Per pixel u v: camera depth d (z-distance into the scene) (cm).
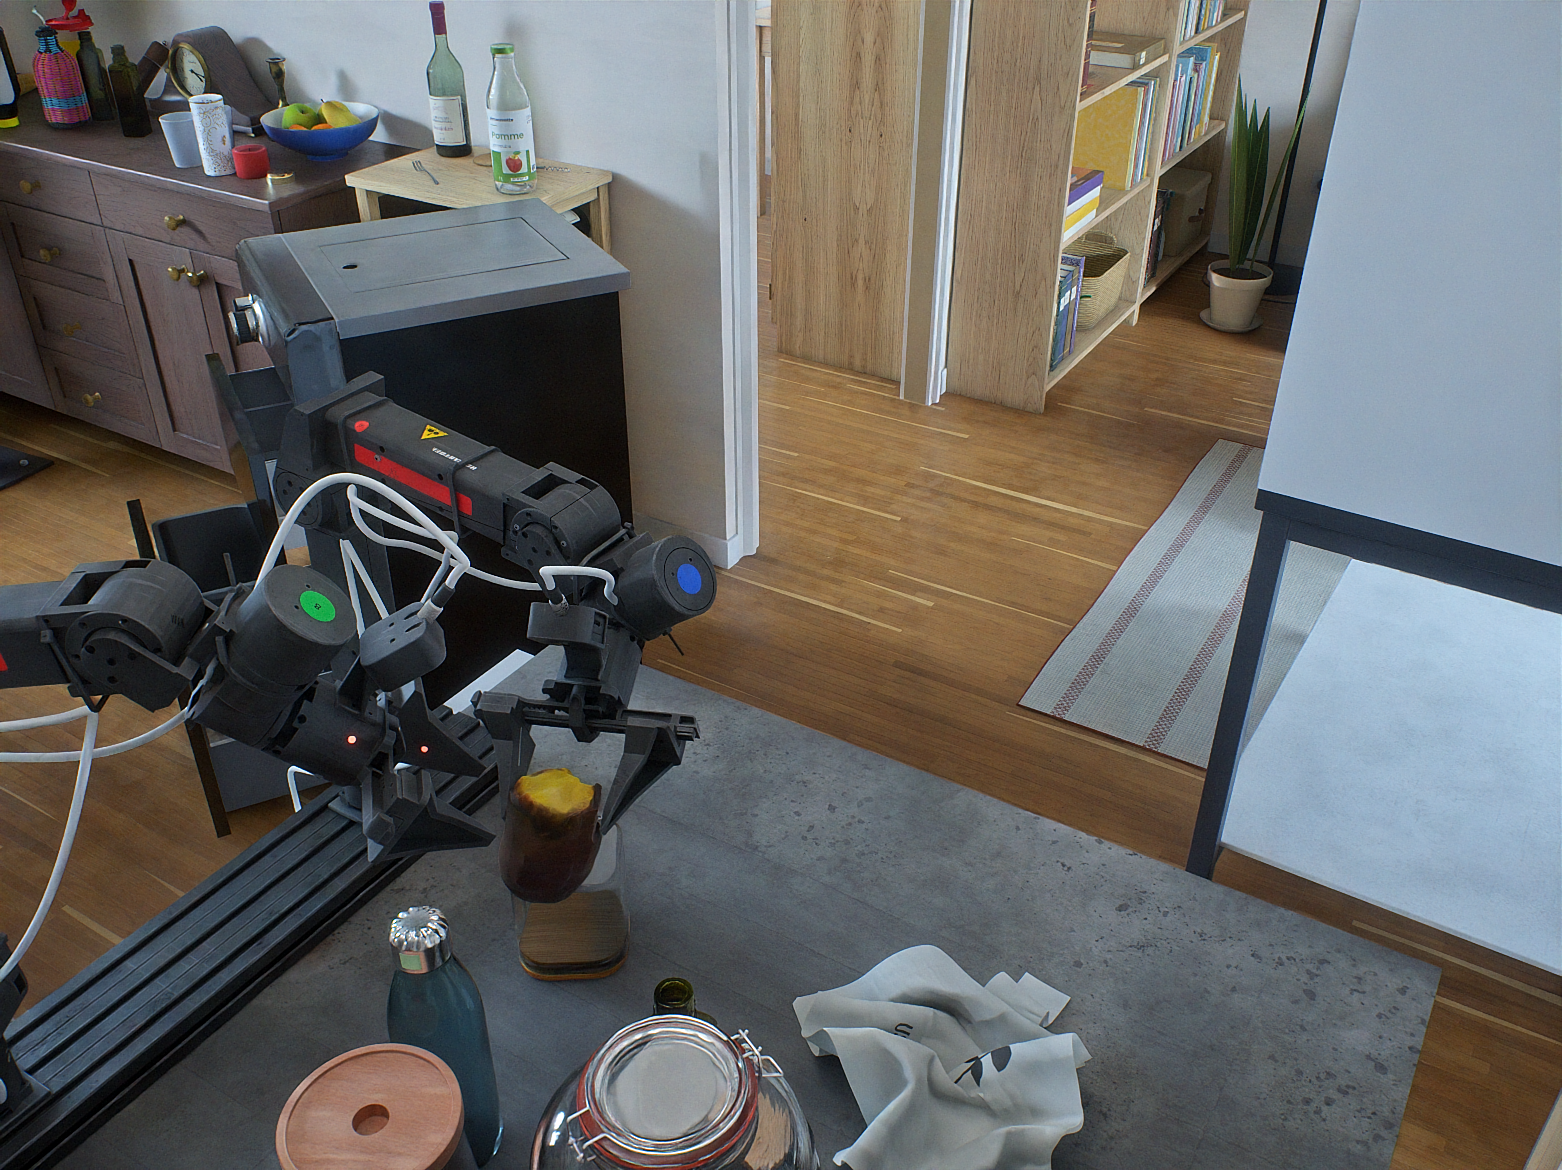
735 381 297.9
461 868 136.2
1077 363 419.6
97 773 256.8
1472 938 192.6
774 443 373.3
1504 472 156.8
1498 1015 209.5
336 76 312.7
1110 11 403.8
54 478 355.7
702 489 312.2
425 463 106.6
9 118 321.5
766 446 371.8
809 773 148.5
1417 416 159.3
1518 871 203.1
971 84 355.2
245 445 211.0
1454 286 150.8
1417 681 243.0
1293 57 463.7
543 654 167.2
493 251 229.7
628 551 102.1
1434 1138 191.4
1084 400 397.0
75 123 322.8
